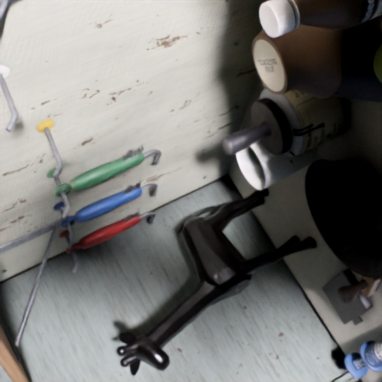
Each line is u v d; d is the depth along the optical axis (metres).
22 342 1.238
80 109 0.900
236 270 1.122
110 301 1.287
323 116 0.874
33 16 0.706
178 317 1.085
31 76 0.788
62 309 1.272
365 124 0.873
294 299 1.323
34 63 0.771
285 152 0.902
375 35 0.738
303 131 0.867
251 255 1.355
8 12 0.683
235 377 1.247
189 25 0.867
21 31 0.716
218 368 1.251
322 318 1.266
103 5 0.749
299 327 1.300
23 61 0.758
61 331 1.254
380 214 0.848
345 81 0.750
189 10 0.840
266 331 1.290
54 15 0.721
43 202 1.068
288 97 0.866
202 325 1.284
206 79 1.008
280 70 0.735
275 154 0.909
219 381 1.241
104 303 1.284
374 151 0.881
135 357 1.072
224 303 1.306
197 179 1.322
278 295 1.324
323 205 0.999
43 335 1.247
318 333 1.298
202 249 1.158
